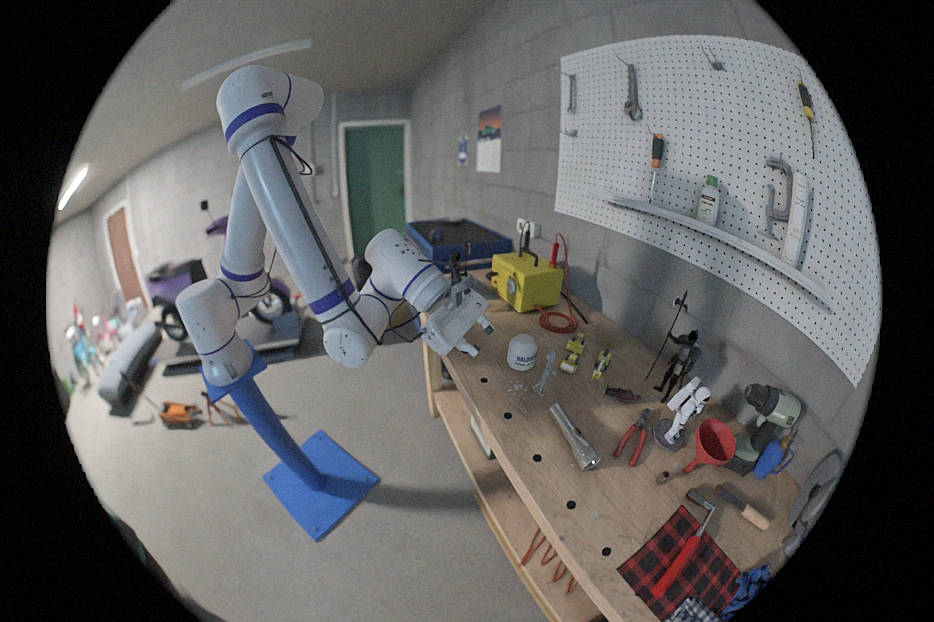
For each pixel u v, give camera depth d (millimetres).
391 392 1656
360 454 1213
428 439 1348
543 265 914
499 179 1422
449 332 509
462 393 624
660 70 391
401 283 541
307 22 787
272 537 633
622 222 732
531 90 960
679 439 398
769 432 210
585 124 745
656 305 684
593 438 457
